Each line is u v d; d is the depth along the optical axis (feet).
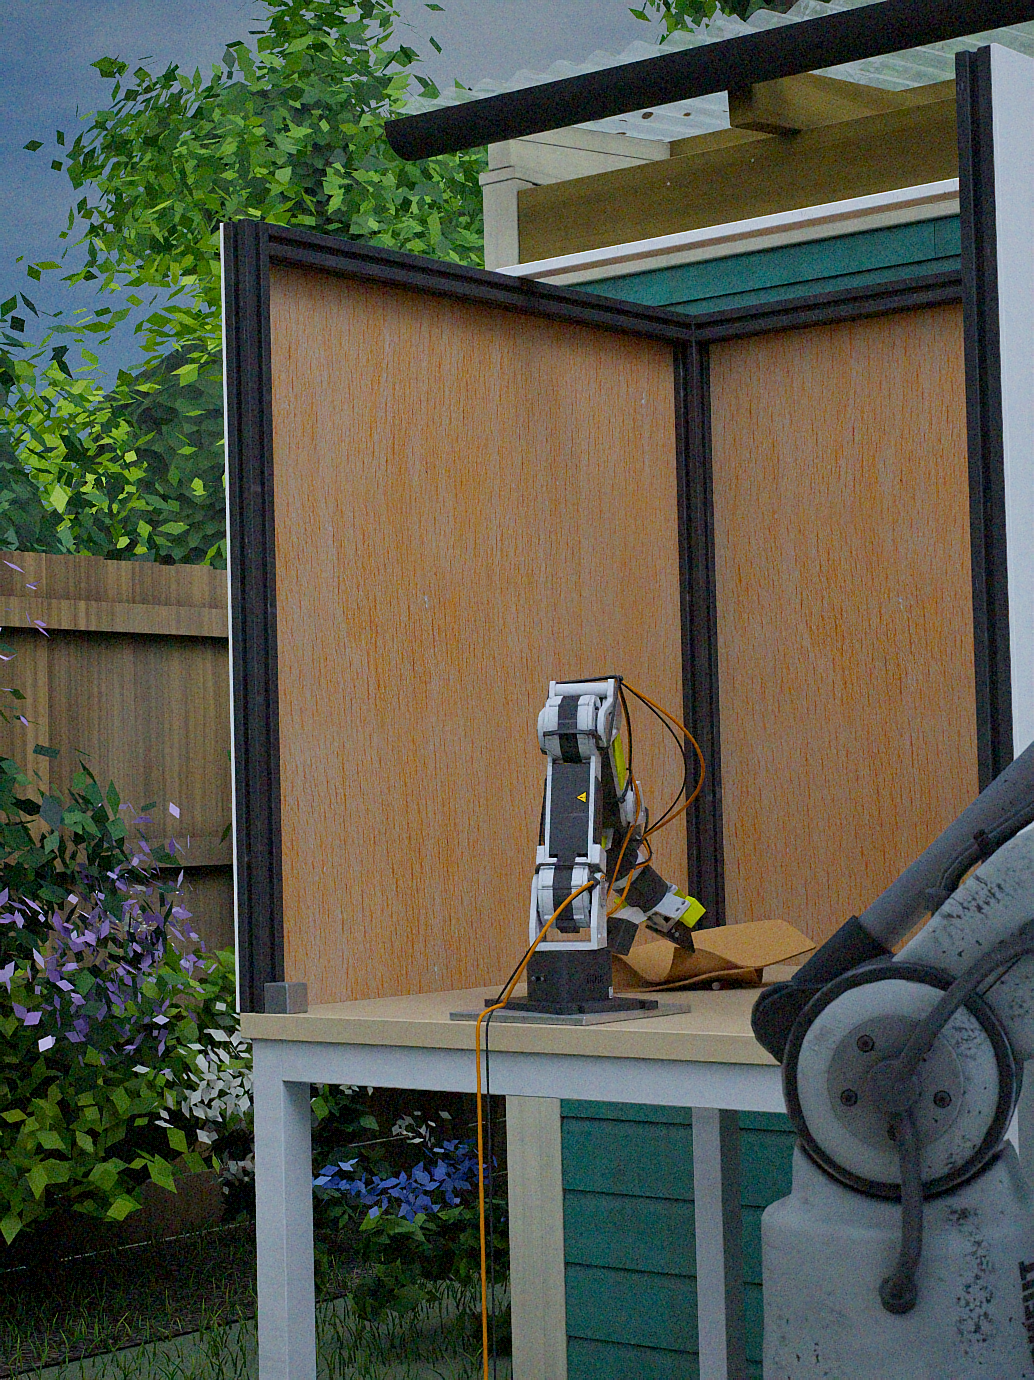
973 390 8.408
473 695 11.674
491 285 11.749
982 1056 2.570
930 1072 2.568
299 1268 10.400
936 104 13.024
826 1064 2.597
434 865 11.420
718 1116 12.616
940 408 12.128
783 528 12.670
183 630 23.244
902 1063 2.535
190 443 29.999
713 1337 12.612
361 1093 24.972
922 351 12.195
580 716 10.012
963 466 12.045
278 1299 10.363
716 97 14.936
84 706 22.504
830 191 13.399
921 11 12.145
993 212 8.374
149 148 42.626
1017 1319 2.556
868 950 2.848
